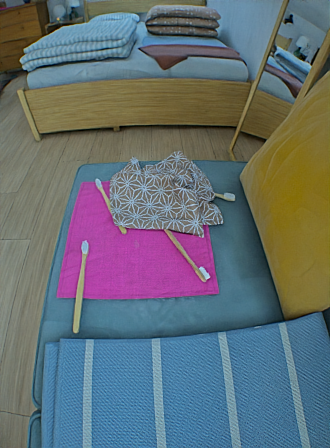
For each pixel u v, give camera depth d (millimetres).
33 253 951
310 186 331
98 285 433
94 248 482
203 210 526
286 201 375
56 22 1986
